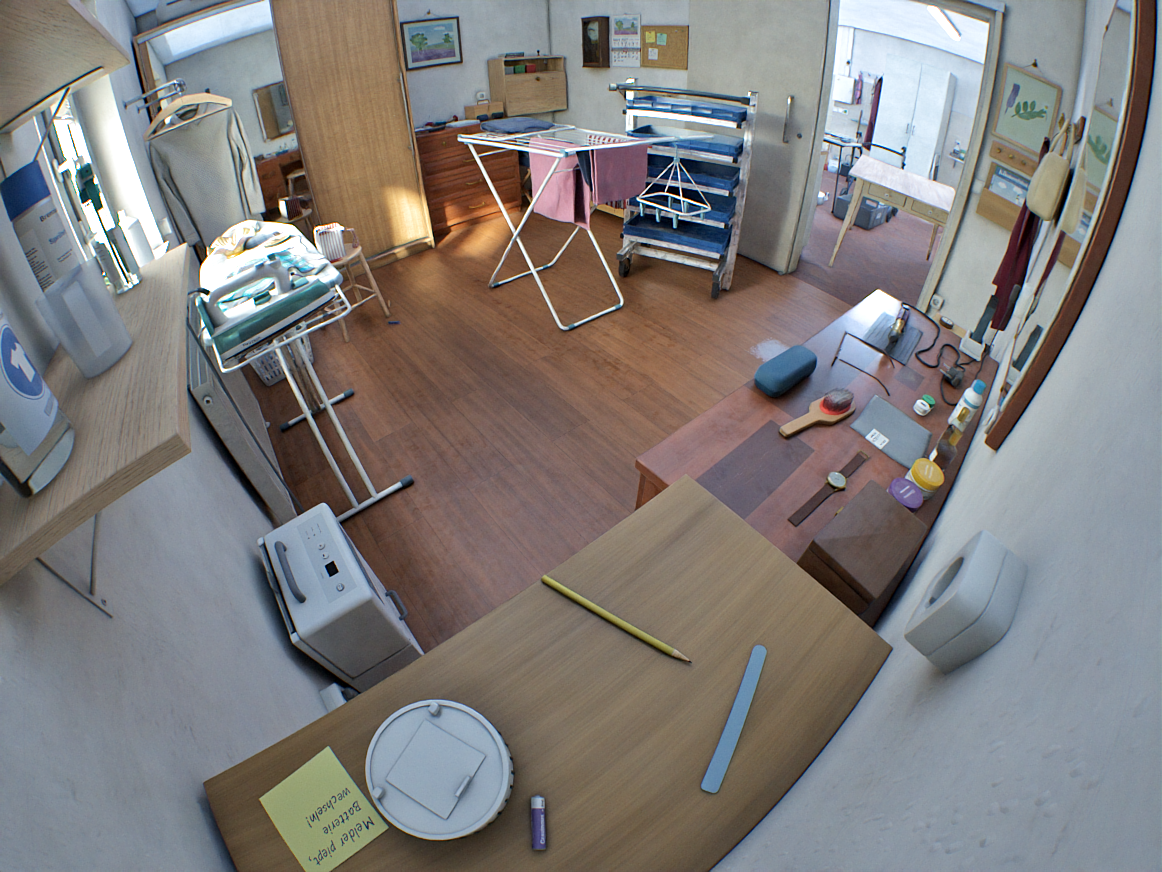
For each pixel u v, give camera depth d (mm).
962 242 1742
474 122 2975
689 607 414
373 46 2081
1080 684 78
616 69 2899
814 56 1756
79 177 318
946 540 458
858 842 139
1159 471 81
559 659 387
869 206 3906
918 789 134
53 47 138
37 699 164
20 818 86
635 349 2228
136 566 423
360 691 1063
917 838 104
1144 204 130
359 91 2241
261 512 1297
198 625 513
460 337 2369
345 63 2061
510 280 2775
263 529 1211
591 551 461
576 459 1757
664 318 2423
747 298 2581
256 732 486
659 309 2489
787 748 314
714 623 401
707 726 337
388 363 2250
